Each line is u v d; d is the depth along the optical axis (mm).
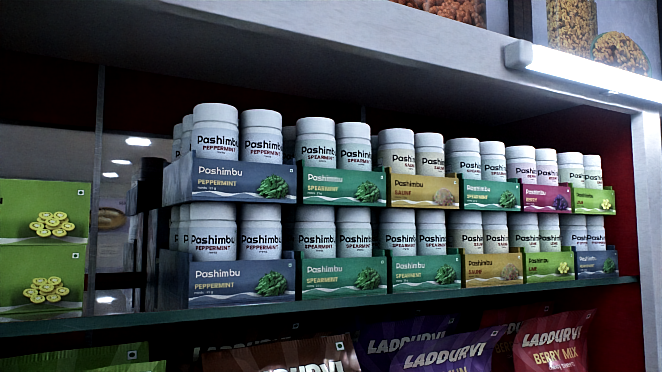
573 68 565
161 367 403
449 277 529
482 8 957
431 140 543
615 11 1199
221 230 412
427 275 514
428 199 523
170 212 547
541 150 645
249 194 421
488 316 690
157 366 401
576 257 645
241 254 433
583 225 667
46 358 454
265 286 422
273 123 446
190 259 395
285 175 440
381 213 524
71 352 465
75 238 373
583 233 663
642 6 1266
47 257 363
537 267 602
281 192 437
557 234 635
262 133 439
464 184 551
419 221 537
